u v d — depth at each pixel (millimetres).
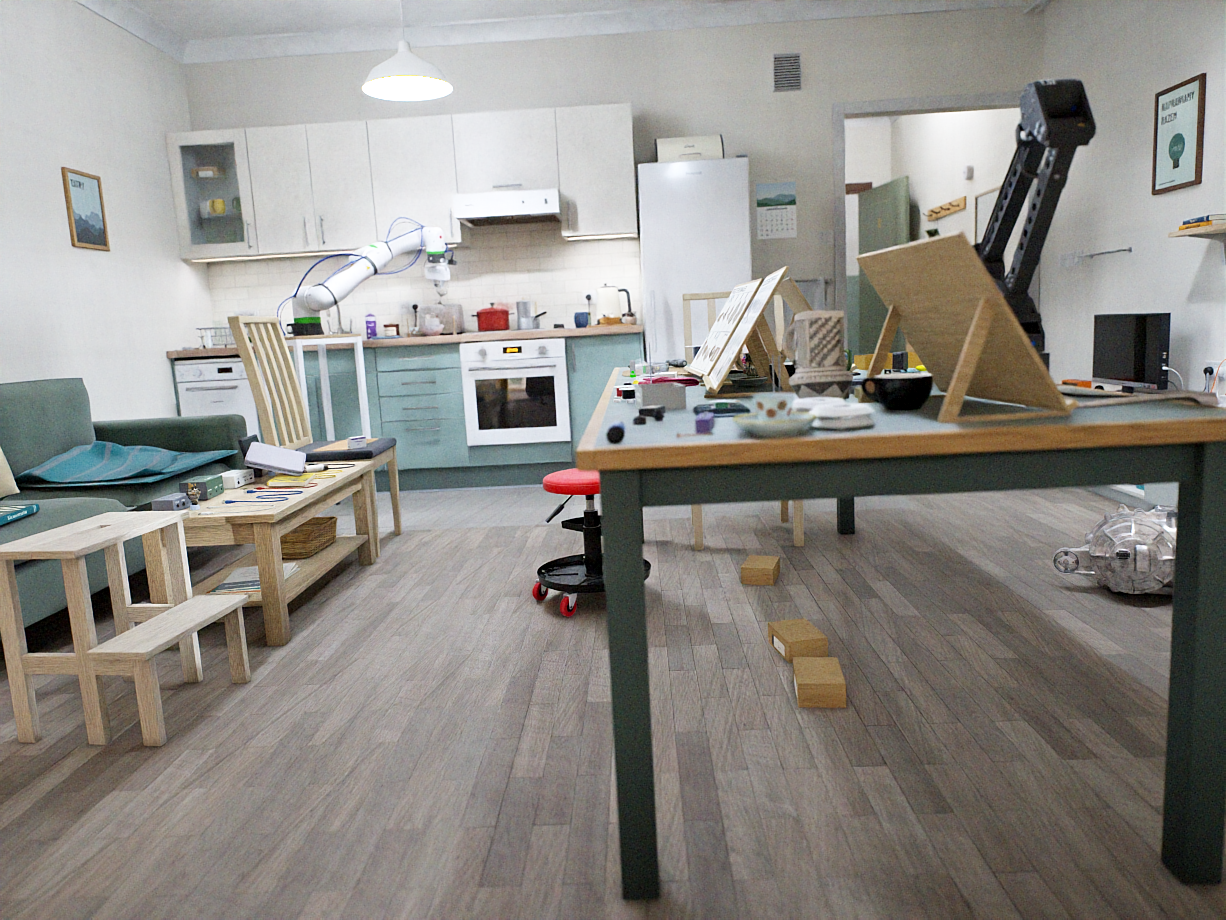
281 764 1901
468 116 4974
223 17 4862
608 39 5197
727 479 1299
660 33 5182
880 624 2551
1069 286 4958
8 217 3749
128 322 4600
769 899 1373
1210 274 3744
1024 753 1775
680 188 4678
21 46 3882
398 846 1571
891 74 5172
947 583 2894
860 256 1657
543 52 5221
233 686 2352
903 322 1671
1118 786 1636
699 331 4790
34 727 2071
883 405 1540
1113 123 4431
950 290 1393
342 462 3595
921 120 7297
